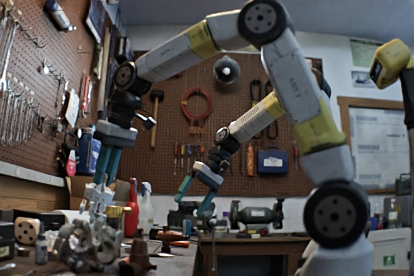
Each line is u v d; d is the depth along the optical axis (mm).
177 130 2718
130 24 2958
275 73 614
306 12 2656
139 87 792
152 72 750
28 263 611
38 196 1340
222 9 2706
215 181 1141
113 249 693
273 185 2623
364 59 2918
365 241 557
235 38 664
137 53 2872
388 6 2380
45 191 1415
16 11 1061
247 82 2817
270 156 2610
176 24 2967
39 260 620
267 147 2647
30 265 595
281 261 2463
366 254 508
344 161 542
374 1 2351
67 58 1626
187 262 874
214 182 1139
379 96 2835
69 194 1714
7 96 1072
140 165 2650
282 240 1993
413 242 634
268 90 2803
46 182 1374
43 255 630
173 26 2964
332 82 2857
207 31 687
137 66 770
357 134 2762
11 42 1024
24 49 1168
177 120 2736
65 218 1194
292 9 2633
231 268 2494
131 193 1491
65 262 597
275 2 612
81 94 1876
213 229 1672
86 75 1941
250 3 635
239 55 2874
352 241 510
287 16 615
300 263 802
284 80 605
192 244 1350
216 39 678
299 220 2583
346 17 2653
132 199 1510
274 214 2217
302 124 586
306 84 586
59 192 1579
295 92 594
